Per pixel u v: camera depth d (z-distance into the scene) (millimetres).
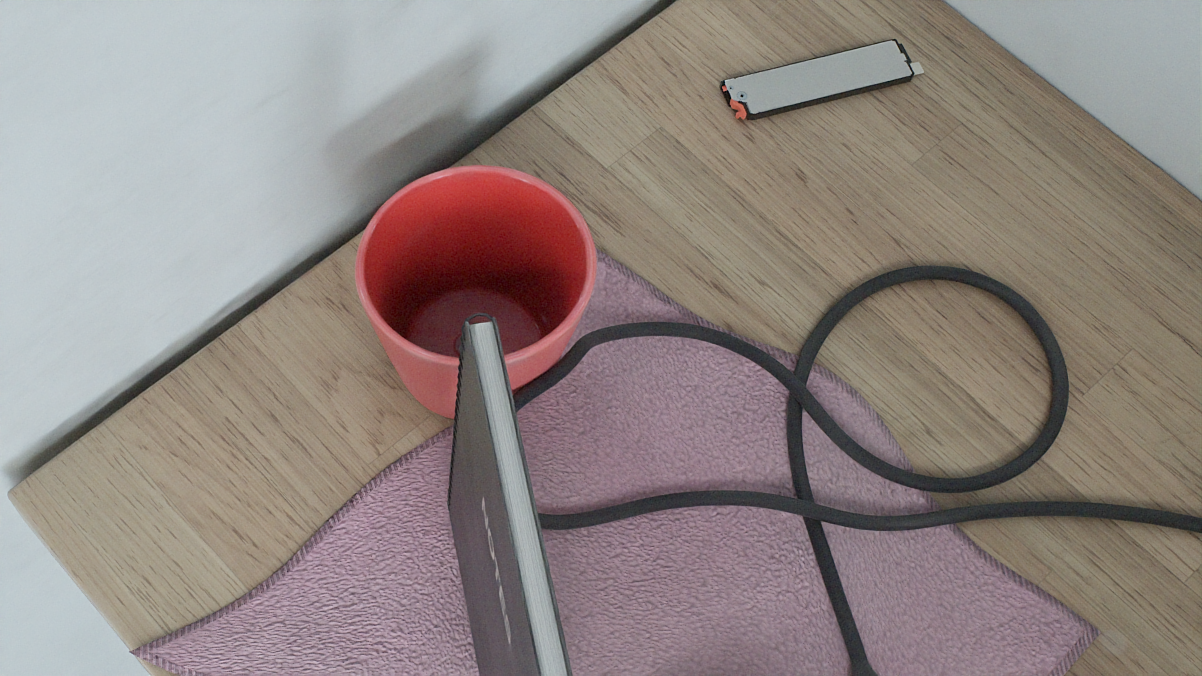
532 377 698
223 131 662
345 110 724
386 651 700
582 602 711
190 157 659
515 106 857
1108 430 752
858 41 855
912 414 755
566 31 831
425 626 706
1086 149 825
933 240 799
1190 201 810
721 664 699
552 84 870
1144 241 799
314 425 751
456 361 659
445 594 713
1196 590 716
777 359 767
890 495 735
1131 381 764
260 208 736
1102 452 747
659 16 862
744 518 730
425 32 722
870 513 732
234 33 614
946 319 779
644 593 714
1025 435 751
